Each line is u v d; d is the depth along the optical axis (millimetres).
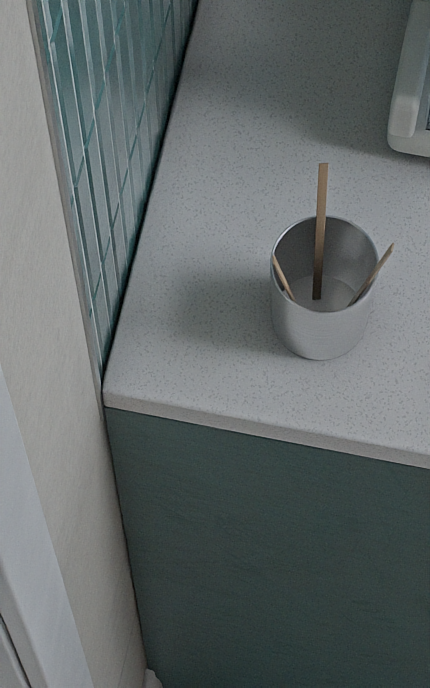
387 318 1318
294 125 1373
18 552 1033
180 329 1315
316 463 1342
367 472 1337
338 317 1236
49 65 941
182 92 1383
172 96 1390
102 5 1049
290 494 1413
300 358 1307
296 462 1348
